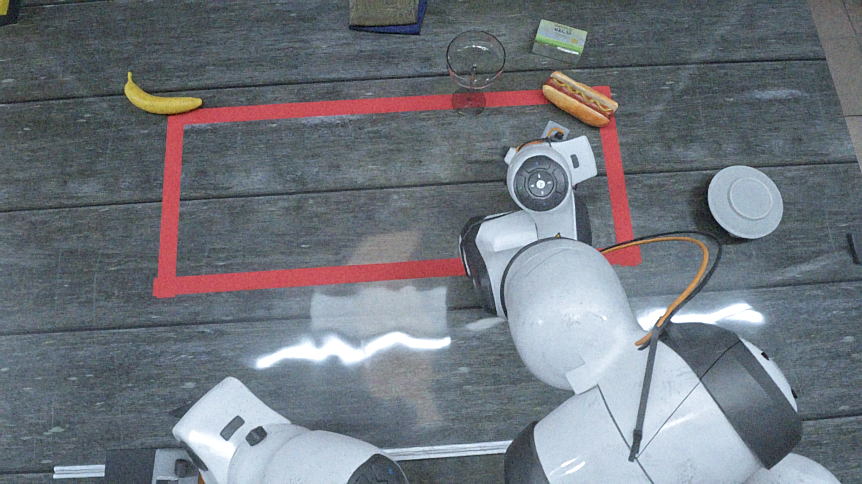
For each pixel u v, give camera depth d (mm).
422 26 1156
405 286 1003
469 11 1168
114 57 1133
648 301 997
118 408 940
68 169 1063
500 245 735
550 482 382
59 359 962
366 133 1087
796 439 344
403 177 1062
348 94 1111
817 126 1099
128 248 1019
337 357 967
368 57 1135
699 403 350
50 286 998
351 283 1004
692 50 1145
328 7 1169
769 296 1001
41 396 944
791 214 1046
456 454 905
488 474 915
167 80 1118
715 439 343
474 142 1083
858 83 1945
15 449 919
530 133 1089
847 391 954
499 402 948
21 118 1094
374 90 1114
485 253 641
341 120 1094
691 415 349
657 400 363
